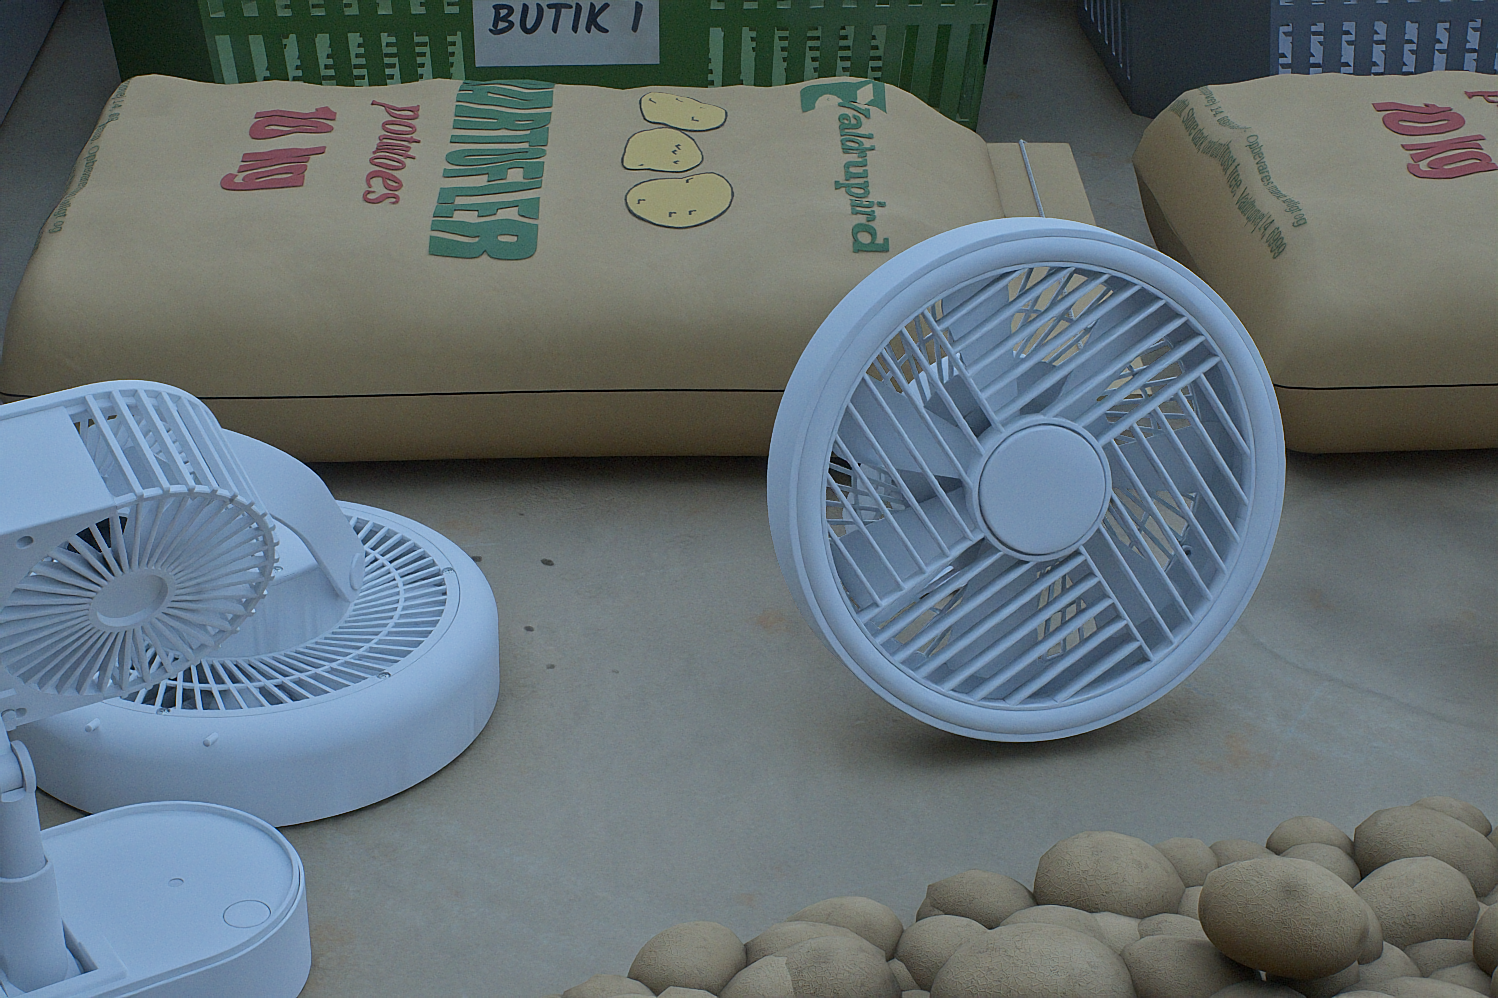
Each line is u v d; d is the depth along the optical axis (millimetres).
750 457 1391
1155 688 1153
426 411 1325
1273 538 1153
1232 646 1234
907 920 1058
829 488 1363
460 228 1341
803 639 1238
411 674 1124
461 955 1038
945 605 1170
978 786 1137
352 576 1147
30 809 945
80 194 1375
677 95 1515
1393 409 1337
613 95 1506
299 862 1026
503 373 1319
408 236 1334
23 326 1309
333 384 1315
